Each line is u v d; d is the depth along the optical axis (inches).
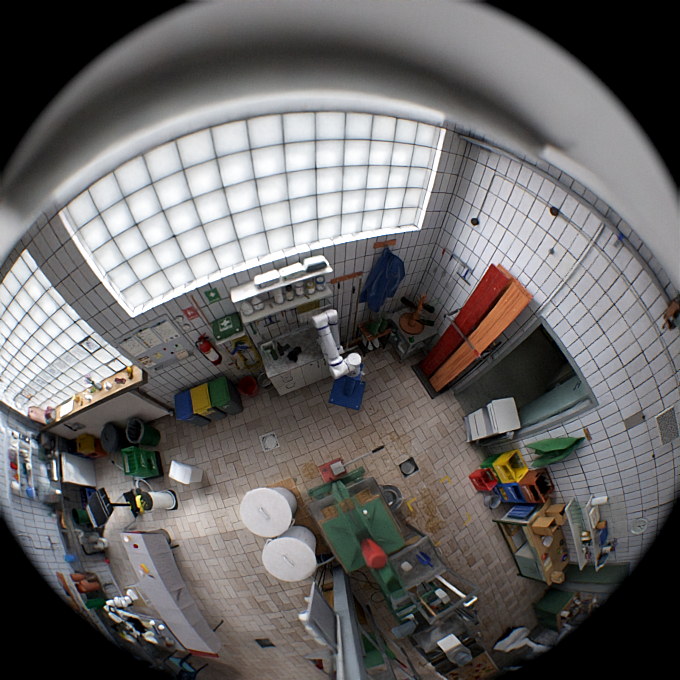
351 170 61.28
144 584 34.38
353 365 94.67
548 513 55.39
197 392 103.90
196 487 96.00
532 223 51.47
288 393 131.46
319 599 37.19
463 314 93.73
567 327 52.23
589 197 25.92
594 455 40.95
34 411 44.02
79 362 59.39
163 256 56.08
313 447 114.57
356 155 56.82
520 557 57.74
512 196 53.29
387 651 30.37
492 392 131.87
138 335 66.96
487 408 102.39
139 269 53.83
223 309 81.52
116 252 44.24
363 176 64.71
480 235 76.20
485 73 3.79
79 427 71.01
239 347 90.70
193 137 32.89
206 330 85.44
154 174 34.98
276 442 117.99
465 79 6.01
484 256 79.11
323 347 99.53
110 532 60.71
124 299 56.74
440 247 101.48
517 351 150.81
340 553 50.66
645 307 18.97
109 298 49.32
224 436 114.79
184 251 59.20
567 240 41.32
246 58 4.24
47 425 52.11
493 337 81.02
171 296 65.57
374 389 134.03
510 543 69.13
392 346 151.06
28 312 26.80
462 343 105.51
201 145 35.99
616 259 25.81
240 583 65.81
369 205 76.50
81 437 79.05
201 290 69.53
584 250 36.57
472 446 112.69
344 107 37.97
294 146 47.86
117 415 87.84
